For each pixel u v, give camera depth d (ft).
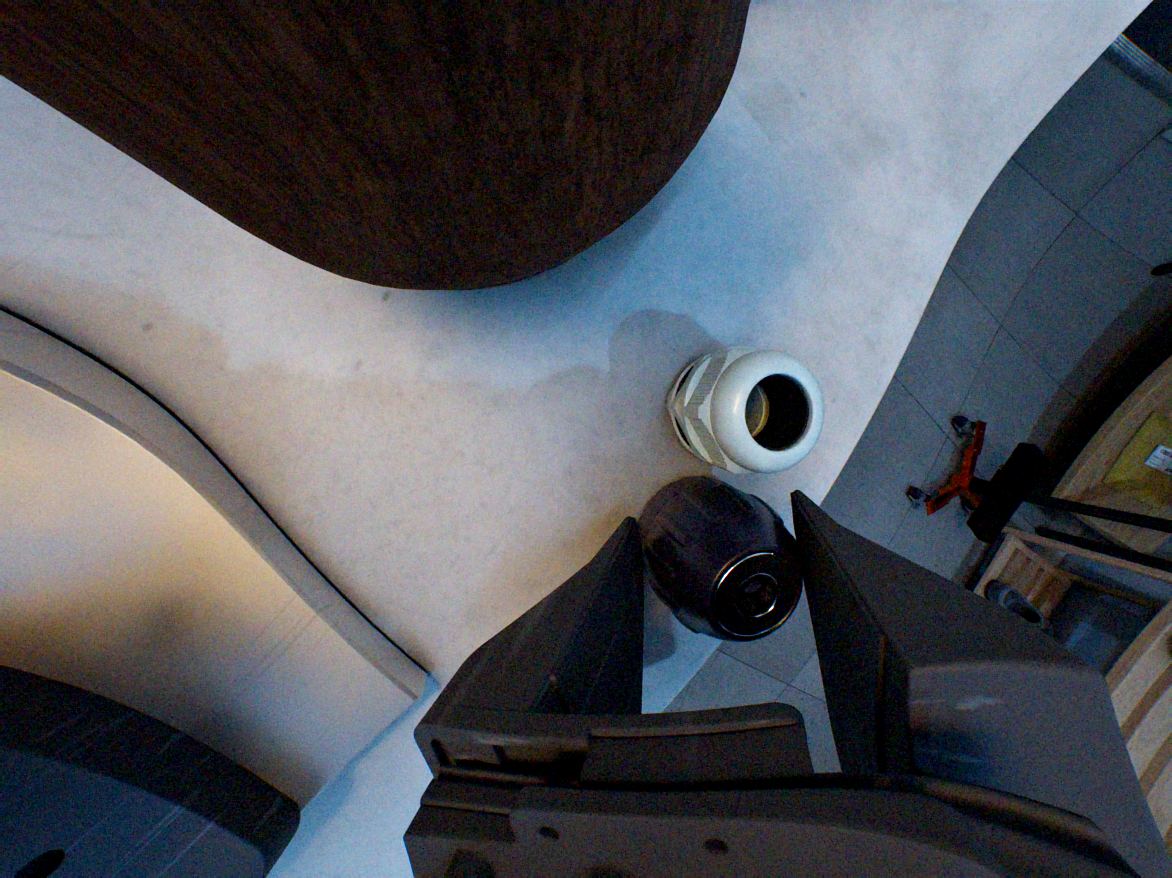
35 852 0.372
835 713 0.285
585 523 0.511
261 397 0.454
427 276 0.267
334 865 0.496
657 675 0.533
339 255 0.215
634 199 0.272
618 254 0.498
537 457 0.500
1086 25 0.560
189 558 0.396
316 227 0.180
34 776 0.367
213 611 0.402
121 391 0.412
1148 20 3.904
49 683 0.389
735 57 0.224
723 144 0.505
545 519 0.505
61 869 0.375
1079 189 3.975
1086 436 4.190
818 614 0.329
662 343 0.510
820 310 0.532
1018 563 3.702
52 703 0.383
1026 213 3.925
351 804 0.493
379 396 0.474
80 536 0.384
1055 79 0.561
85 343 0.427
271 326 0.451
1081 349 4.112
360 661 0.426
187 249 0.432
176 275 0.432
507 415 0.494
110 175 0.422
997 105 0.554
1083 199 3.989
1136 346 4.182
